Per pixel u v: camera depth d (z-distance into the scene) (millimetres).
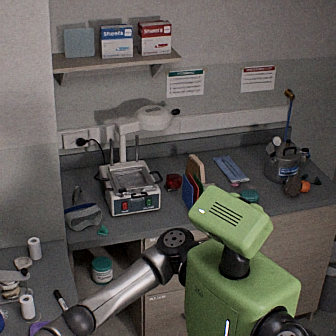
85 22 2348
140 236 2272
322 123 3034
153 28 2314
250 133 2890
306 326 2966
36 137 1895
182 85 2646
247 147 2906
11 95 1791
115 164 2455
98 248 2727
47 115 1868
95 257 2667
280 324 1254
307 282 2784
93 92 2526
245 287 1309
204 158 2793
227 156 2812
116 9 2361
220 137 2845
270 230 1219
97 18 2355
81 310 1403
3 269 1971
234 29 2583
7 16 1656
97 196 2474
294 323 1246
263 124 2912
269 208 2430
